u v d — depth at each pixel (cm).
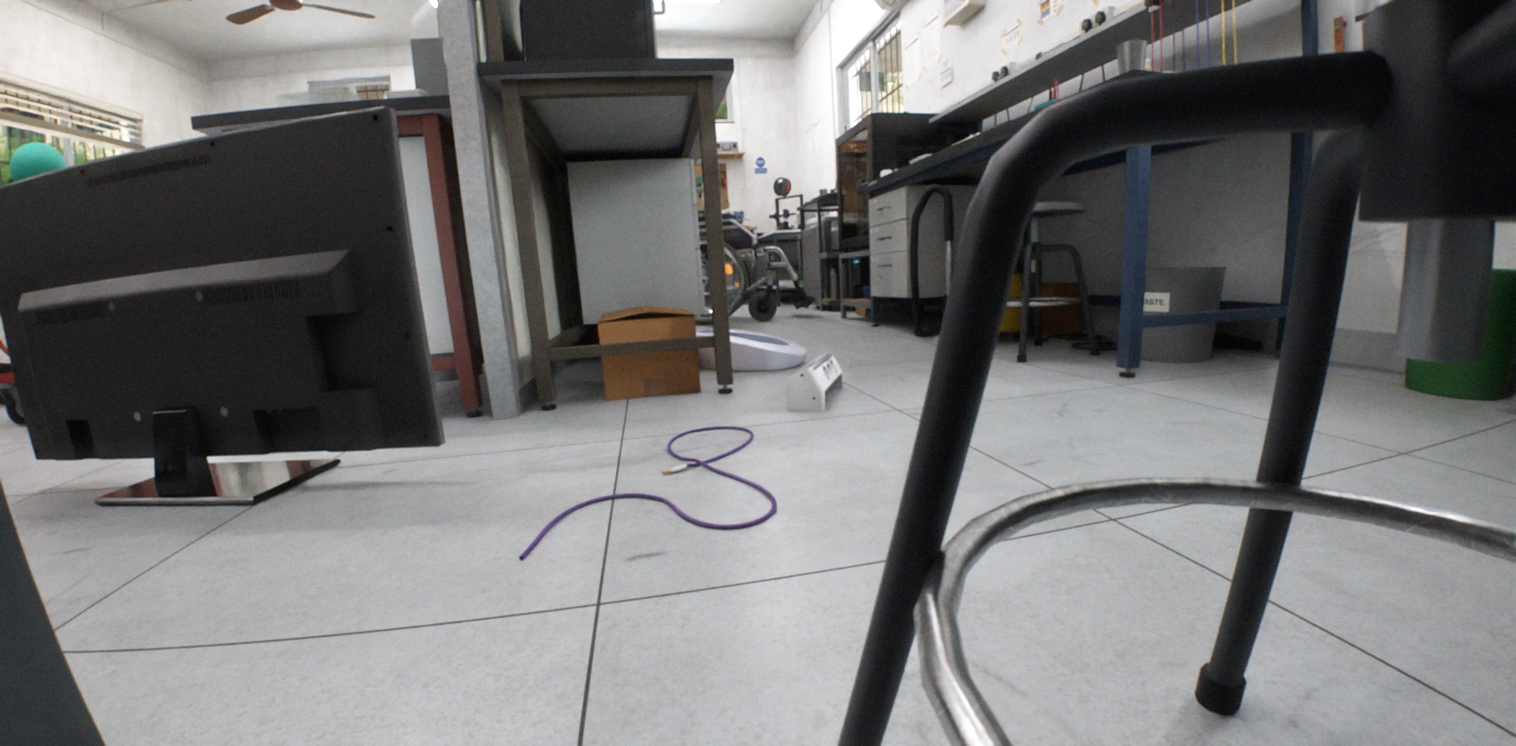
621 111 157.7
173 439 85.2
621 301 213.1
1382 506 23.8
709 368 191.3
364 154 80.6
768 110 629.4
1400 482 64.5
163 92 454.2
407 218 84.6
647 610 52.3
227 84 520.1
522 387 144.4
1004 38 270.3
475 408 140.1
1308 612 42.8
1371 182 13.5
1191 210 184.1
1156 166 195.8
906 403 127.4
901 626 24.7
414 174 129.2
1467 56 9.7
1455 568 44.5
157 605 54.0
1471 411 89.2
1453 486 61.0
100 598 54.9
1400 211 12.6
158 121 449.6
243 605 54.5
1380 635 38.3
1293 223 143.0
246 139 80.2
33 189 81.9
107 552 66.8
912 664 42.6
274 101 533.0
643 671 43.8
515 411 135.6
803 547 63.0
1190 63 175.5
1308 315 24.3
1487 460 66.9
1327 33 131.2
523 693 41.6
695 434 112.3
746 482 83.3
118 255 84.3
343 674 43.9
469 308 154.4
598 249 207.8
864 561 59.0
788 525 68.8
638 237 209.7
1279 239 155.3
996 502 71.2
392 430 89.7
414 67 144.3
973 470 83.1
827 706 38.9
